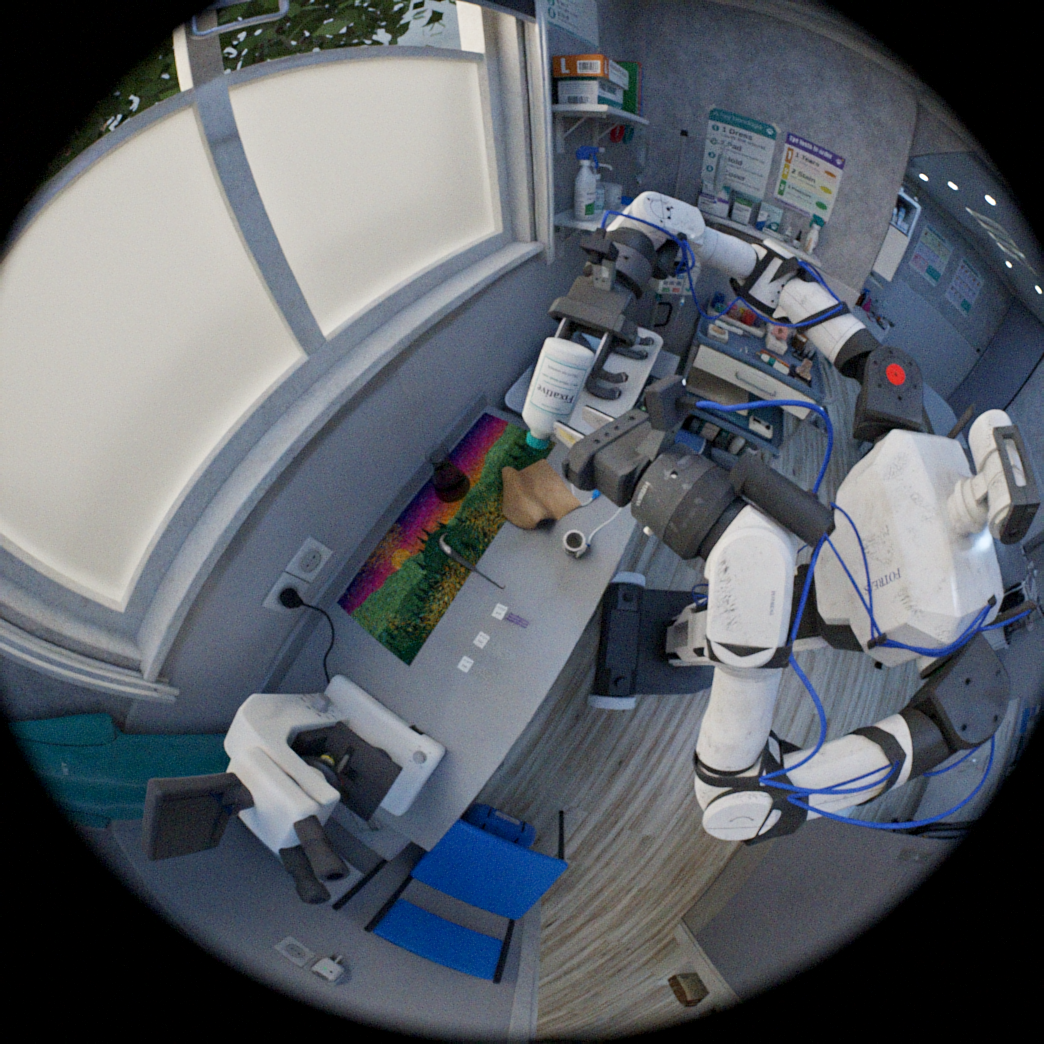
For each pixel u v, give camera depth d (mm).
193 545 317
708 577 233
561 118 481
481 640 545
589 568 640
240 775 160
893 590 179
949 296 929
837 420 1938
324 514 539
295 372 423
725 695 208
